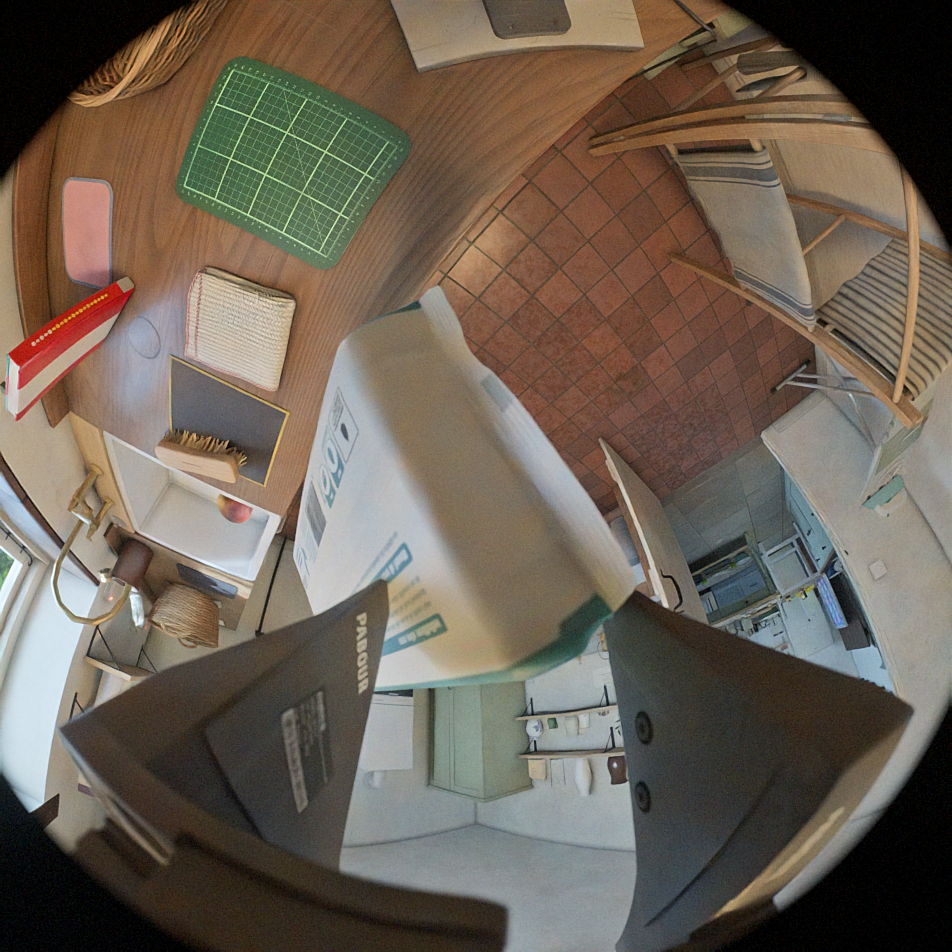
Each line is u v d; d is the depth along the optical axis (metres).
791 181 0.477
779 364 1.228
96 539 0.643
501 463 0.080
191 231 0.225
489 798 1.563
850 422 1.057
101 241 0.186
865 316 0.309
